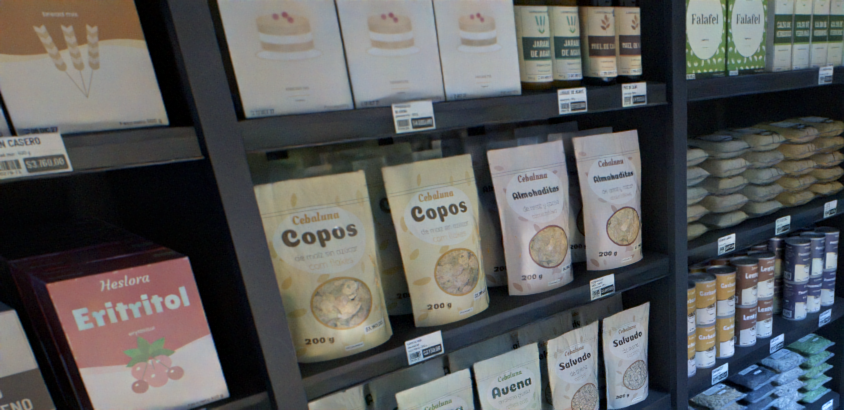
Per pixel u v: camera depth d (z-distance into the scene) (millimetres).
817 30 1915
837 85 2209
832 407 2553
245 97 974
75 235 1037
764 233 1944
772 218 1998
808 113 2291
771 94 2339
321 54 1030
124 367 954
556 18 1317
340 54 1049
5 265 947
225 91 922
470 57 1201
